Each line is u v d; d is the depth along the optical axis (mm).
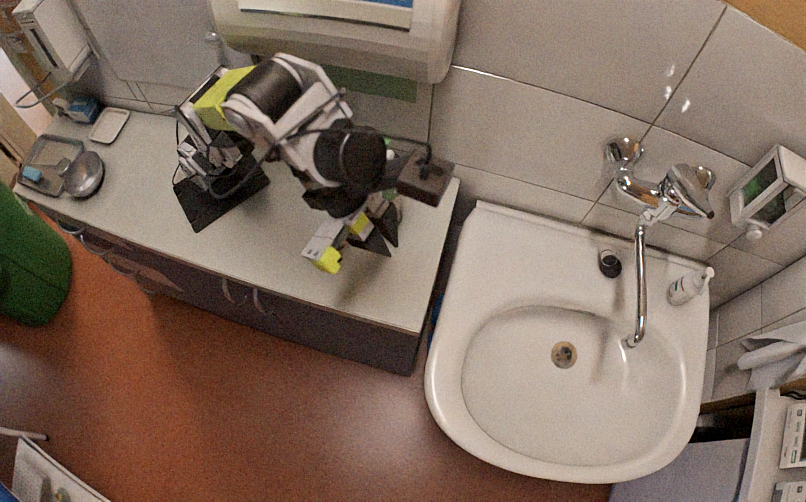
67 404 1422
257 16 457
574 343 984
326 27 455
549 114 660
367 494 1393
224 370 1546
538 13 499
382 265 815
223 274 804
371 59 492
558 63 564
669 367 840
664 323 845
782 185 499
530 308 991
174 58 722
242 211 850
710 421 1144
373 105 758
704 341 827
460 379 810
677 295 827
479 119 720
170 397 1488
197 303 1431
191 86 796
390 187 449
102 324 1579
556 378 951
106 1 589
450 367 808
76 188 847
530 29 526
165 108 919
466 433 760
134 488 1320
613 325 966
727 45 422
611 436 843
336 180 432
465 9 527
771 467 643
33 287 1370
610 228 897
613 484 1388
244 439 1449
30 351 1492
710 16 399
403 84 625
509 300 868
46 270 1446
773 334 731
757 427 698
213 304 1314
